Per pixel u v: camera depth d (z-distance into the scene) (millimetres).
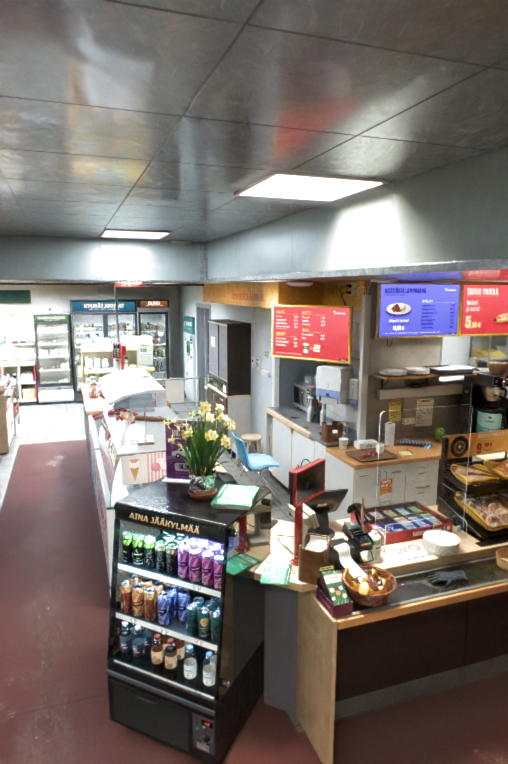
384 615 2657
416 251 2442
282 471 6460
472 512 3426
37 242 5404
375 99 1459
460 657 3273
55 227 4549
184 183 2631
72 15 1016
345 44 1132
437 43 1126
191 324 11057
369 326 5201
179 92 1412
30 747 2867
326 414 6250
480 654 3326
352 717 3075
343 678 2996
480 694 3254
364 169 2310
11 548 5059
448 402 5736
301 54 1181
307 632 2865
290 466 6214
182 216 3829
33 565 4750
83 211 3599
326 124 1682
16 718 3060
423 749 2863
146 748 2863
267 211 3568
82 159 2149
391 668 3102
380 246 2715
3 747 2866
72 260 5541
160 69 1265
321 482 2965
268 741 2910
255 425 7758
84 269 5594
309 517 2993
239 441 5942
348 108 1532
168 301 11625
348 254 3021
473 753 2839
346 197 3008
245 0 961
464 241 2149
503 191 1947
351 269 2987
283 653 3061
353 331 5561
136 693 2832
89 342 9648
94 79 1327
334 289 5735
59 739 2918
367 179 2496
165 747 2870
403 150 1992
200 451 2902
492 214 2003
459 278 3942
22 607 4124
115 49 1160
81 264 5577
